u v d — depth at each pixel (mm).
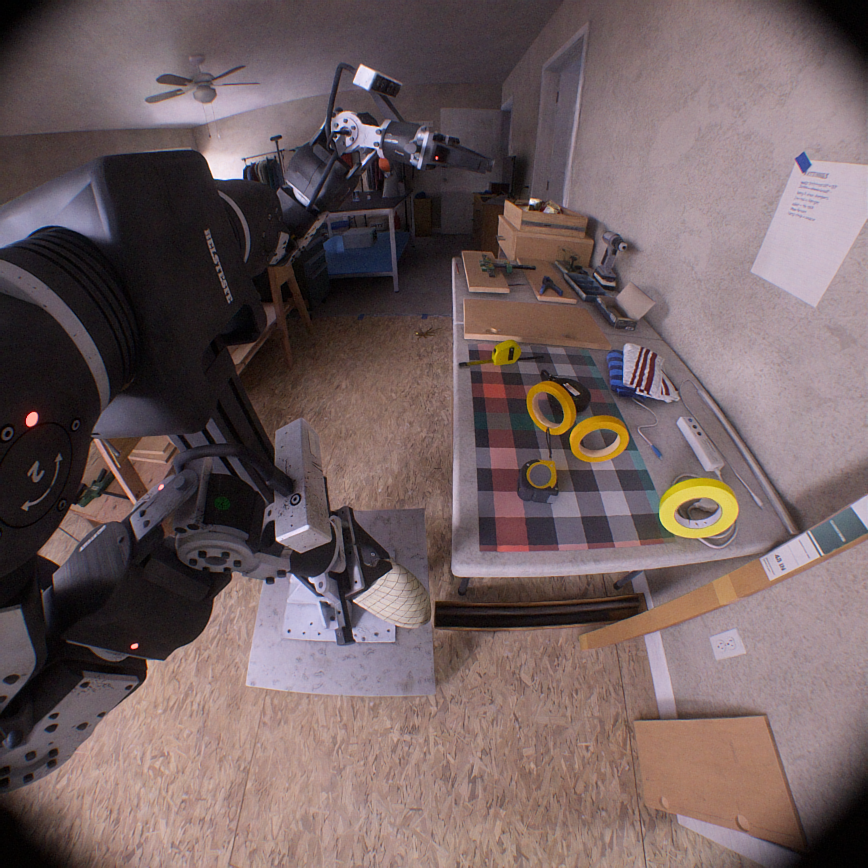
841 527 290
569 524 487
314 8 1250
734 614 556
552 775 625
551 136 2076
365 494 1401
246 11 1128
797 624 386
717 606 483
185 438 251
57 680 95
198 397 172
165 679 788
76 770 508
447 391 1896
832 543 298
